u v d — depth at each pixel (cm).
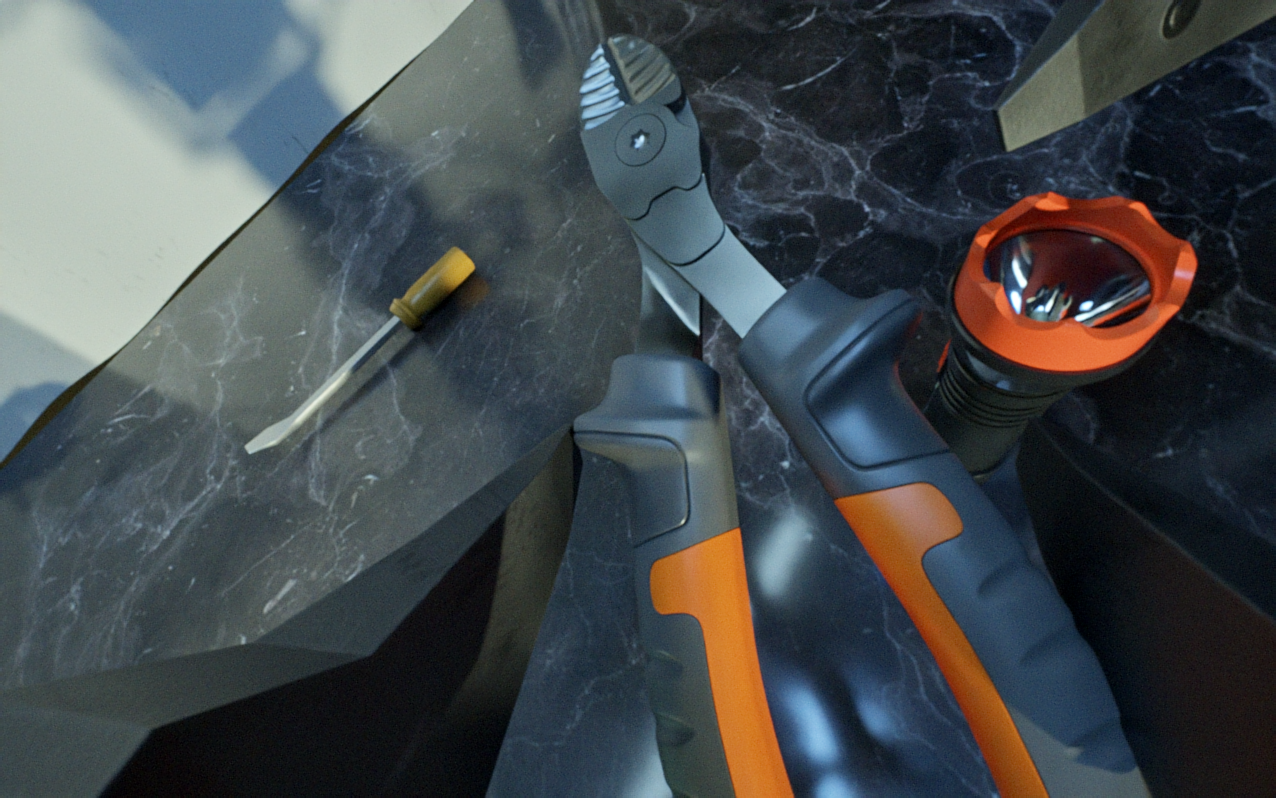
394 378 40.9
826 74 44.1
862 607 26.3
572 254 42.1
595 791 25.7
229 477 40.6
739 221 39.4
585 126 11.9
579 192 45.2
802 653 26.1
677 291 10.8
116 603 37.9
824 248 36.4
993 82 39.3
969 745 23.0
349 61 58.4
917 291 33.3
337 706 5.8
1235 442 25.6
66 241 45.9
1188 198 31.6
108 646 36.4
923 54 42.4
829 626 26.3
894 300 8.6
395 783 6.7
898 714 24.1
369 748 6.3
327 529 36.2
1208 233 30.4
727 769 8.5
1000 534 7.9
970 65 40.6
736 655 8.9
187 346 49.1
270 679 5.4
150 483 42.4
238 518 38.6
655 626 9.3
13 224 43.0
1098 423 27.4
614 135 11.3
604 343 37.5
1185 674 6.1
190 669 5.6
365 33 58.3
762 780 8.5
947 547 7.9
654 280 11.0
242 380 45.1
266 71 53.3
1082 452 7.8
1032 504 8.8
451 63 60.3
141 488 42.4
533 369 38.0
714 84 47.1
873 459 8.4
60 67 42.2
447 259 41.8
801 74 44.9
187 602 36.4
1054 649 7.4
